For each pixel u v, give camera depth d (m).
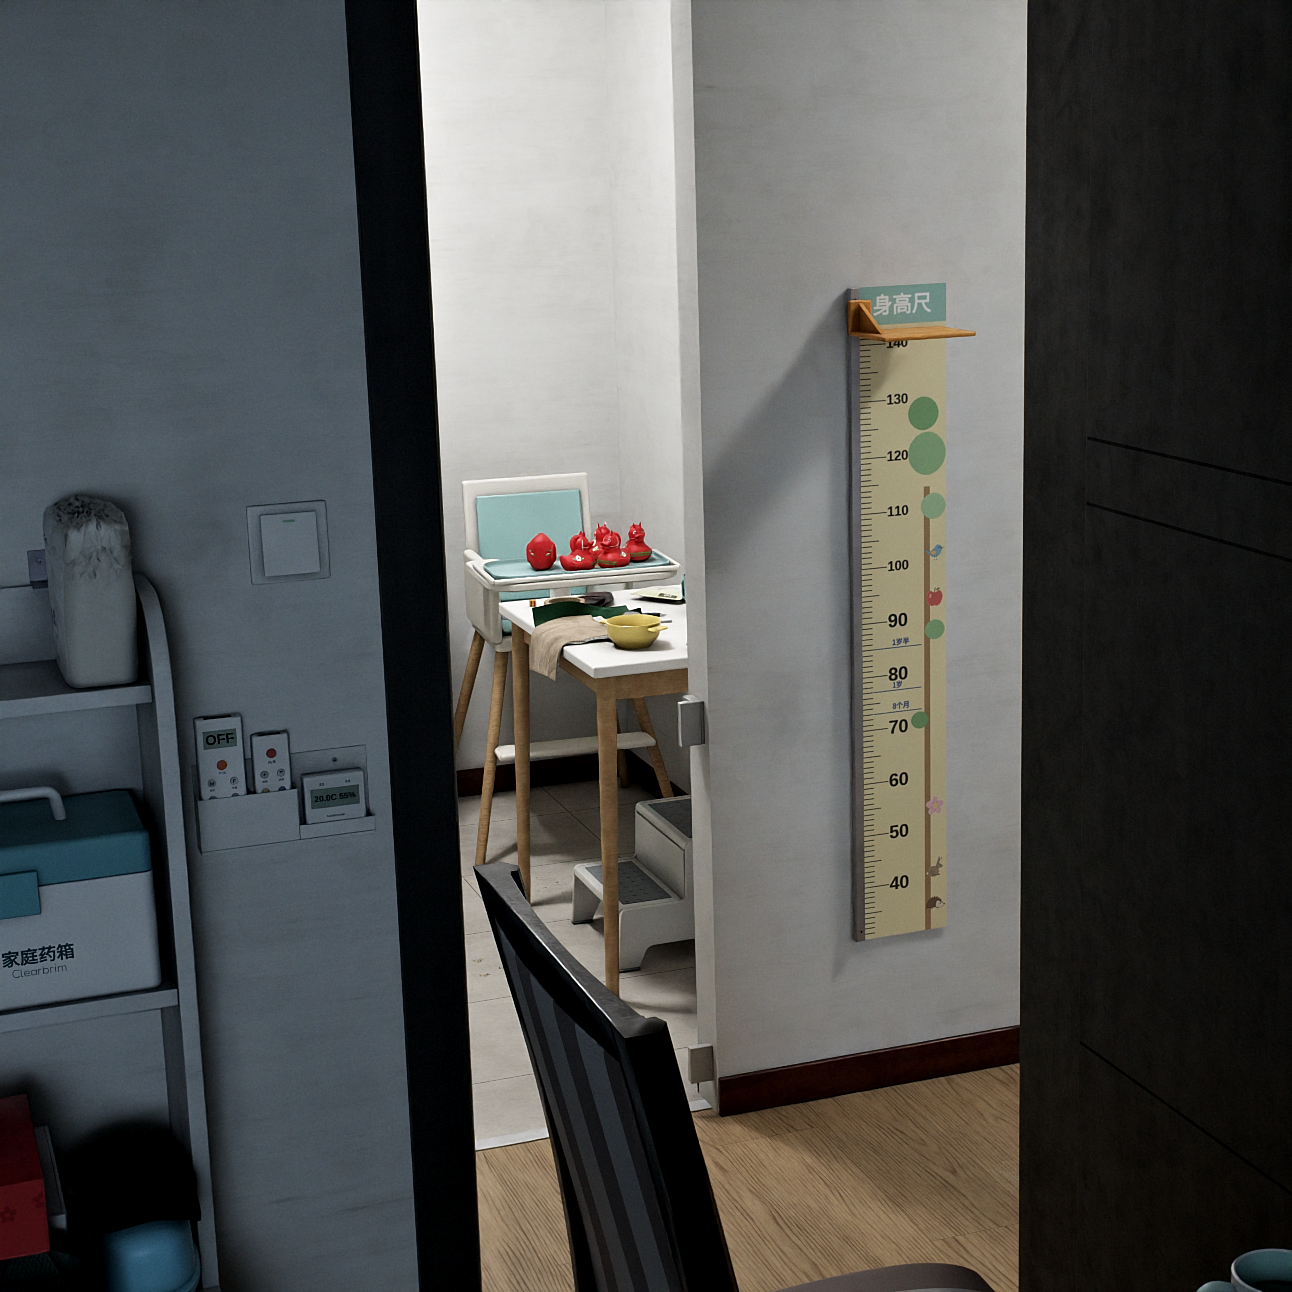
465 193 5.849
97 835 2.220
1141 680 2.647
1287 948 2.422
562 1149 2.402
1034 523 2.917
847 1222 3.725
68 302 2.291
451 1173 2.613
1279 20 2.271
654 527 5.917
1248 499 2.405
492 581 5.249
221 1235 2.550
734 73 3.754
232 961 2.490
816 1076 4.182
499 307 5.940
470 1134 2.611
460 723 5.965
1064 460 2.828
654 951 4.971
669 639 4.719
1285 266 2.302
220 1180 2.537
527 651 5.131
